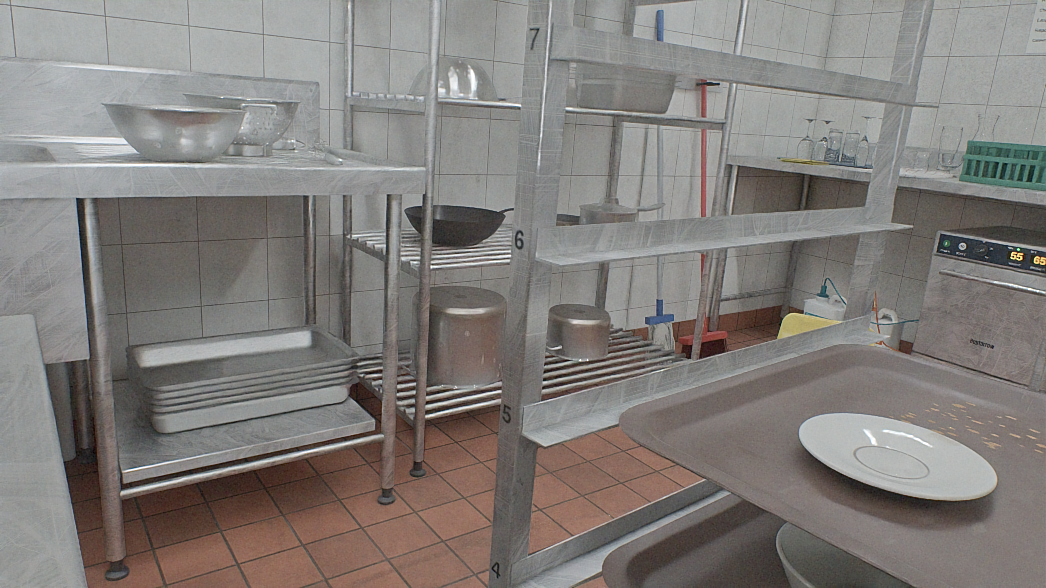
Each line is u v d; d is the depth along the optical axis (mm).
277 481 2000
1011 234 2705
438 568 1680
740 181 3504
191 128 1442
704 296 2643
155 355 1935
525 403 575
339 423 1859
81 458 2022
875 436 629
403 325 2607
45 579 225
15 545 240
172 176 1391
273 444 1744
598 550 675
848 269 3658
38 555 236
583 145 2882
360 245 2254
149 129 1423
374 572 1649
